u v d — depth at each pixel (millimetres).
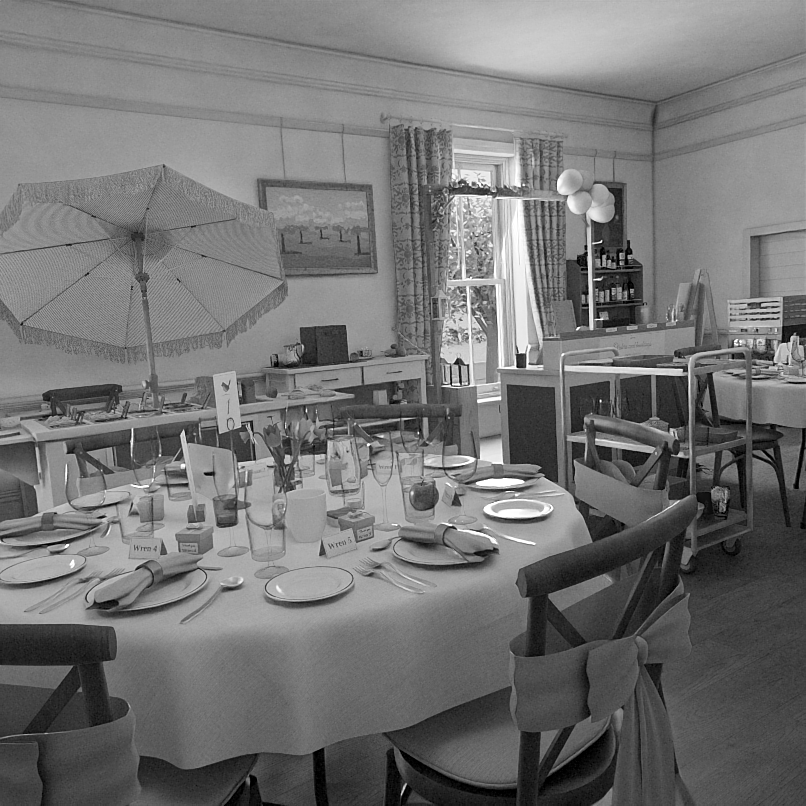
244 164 5323
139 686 1152
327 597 1194
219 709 1121
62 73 4633
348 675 1162
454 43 5480
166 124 5000
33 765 880
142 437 2531
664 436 1817
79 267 3968
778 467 3766
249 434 1770
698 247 7534
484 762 1202
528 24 5216
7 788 879
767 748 1993
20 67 4505
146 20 4709
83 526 1690
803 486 4540
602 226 7460
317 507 1519
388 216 6042
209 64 5109
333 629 1146
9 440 3205
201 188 3408
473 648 1250
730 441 3270
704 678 2360
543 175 6770
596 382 4345
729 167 7170
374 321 6033
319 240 5674
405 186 5911
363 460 2122
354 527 1499
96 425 3375
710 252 7431
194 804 1150
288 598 1198
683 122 7518
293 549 1497
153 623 1173
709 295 5235
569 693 1027
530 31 5350
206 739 1108
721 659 2474
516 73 6279
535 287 6931
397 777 1336
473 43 5507
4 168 4488
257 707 1143
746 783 1859
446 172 6112
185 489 2109
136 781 941
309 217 5613
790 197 6731
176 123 5037
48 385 4695
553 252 6930
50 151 4620
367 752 2070
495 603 1266
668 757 1196
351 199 5809
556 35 5467
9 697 1024
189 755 1095
